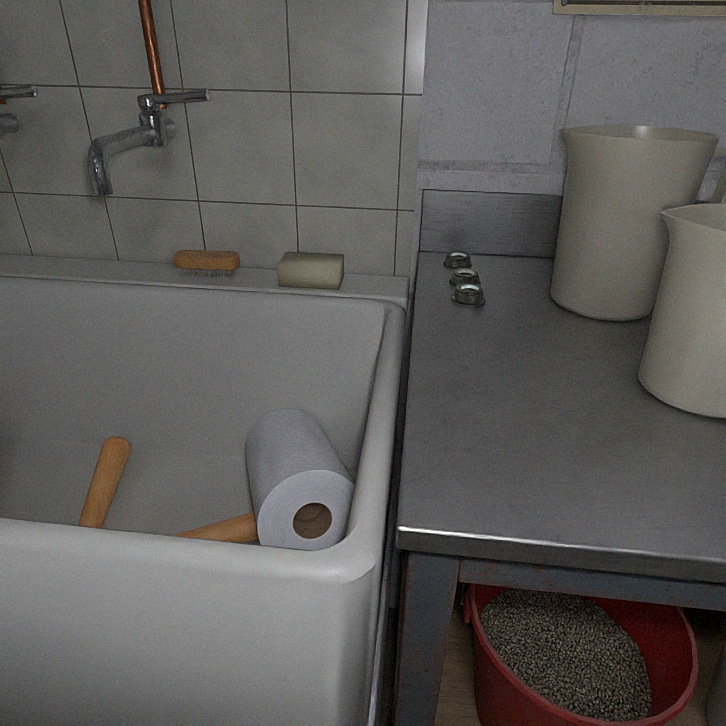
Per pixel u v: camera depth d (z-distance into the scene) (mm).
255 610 361
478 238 762
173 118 729
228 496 795
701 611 996
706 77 647
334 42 661
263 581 343
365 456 441
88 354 805
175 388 817
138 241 827
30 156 780
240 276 790
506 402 438
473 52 662
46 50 705
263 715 437
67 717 483
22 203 818
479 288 611
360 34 653
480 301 609
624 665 753
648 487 353
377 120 700
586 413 426
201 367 792
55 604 387
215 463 859
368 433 469
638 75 654
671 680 683
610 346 528
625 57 647
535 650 767
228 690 422
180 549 351
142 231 818
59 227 831
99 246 840
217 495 796
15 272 789
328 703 415
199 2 657
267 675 403
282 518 580
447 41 659
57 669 438
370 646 407
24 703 478
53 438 898
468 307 605
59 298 763
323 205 765
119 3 667
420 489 347
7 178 801
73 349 804
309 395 793
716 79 647
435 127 710
